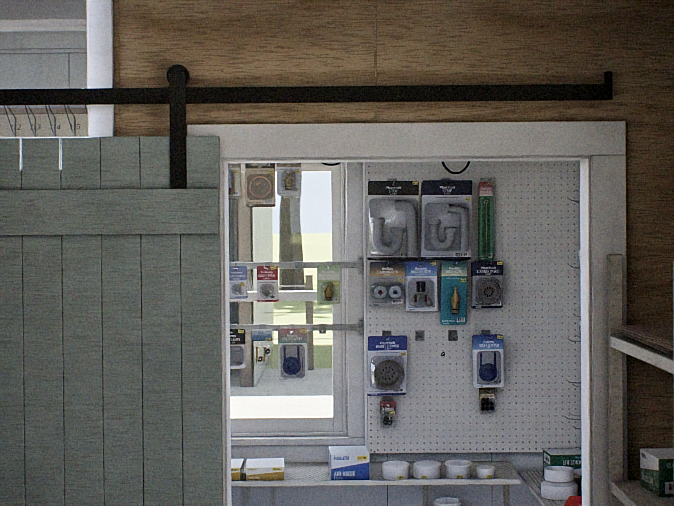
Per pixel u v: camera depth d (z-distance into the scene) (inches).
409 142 136.65
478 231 210.84
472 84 137.19
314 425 214.94
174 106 134.79
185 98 134.79
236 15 137.12
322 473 206.08
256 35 137.15
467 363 211.62
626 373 136.99
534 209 211.21
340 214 216.38
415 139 136.64
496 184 211.16
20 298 135.32
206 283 135.26
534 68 137.15
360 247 212.43
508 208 211.22
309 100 135.42
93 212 134.62
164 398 135.46
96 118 136.67
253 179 208.51
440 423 211.78
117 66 137.28
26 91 135.46
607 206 136.71
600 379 137.00
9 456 135.58
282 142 136.68
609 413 135.80
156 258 135.23
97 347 135.39
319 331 211.21
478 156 137.29
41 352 135.41
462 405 211.73
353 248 212.43
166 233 134.67
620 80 137.15
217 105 137.27
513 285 211.41
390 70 137.18
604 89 135.35
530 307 211.46
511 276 211.39
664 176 137.30
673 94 137.17
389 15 137.09
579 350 211.55
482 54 137.14
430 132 136.63
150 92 135.44
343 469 201.10
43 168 135.11
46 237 135.22
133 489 135.61
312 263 211.14
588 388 138.32
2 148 135.09
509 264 211.36
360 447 205.37
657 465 127.54
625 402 137.03
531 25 137.08
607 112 137.21
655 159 137.27
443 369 211.64
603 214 136.73
